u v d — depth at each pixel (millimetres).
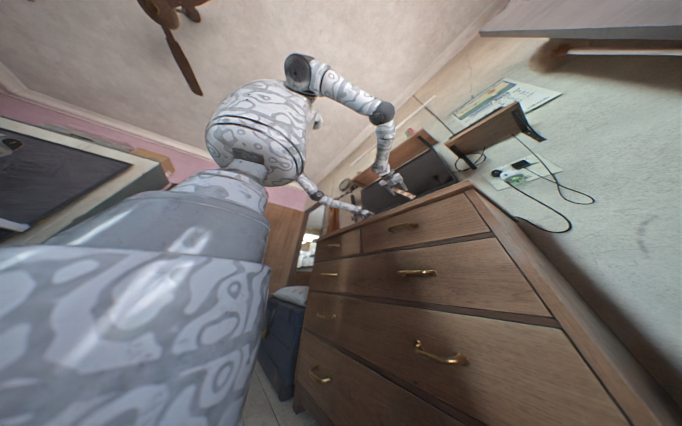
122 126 2171
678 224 368
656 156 427
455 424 246
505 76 897
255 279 231
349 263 627
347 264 635
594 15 386
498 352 244
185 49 1443
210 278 179
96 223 183
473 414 237
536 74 768
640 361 338
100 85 1736
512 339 239
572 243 472
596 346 189
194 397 132
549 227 521
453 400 258
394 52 1423
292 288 1077
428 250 400
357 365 414
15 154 1130
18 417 86
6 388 89
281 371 637
